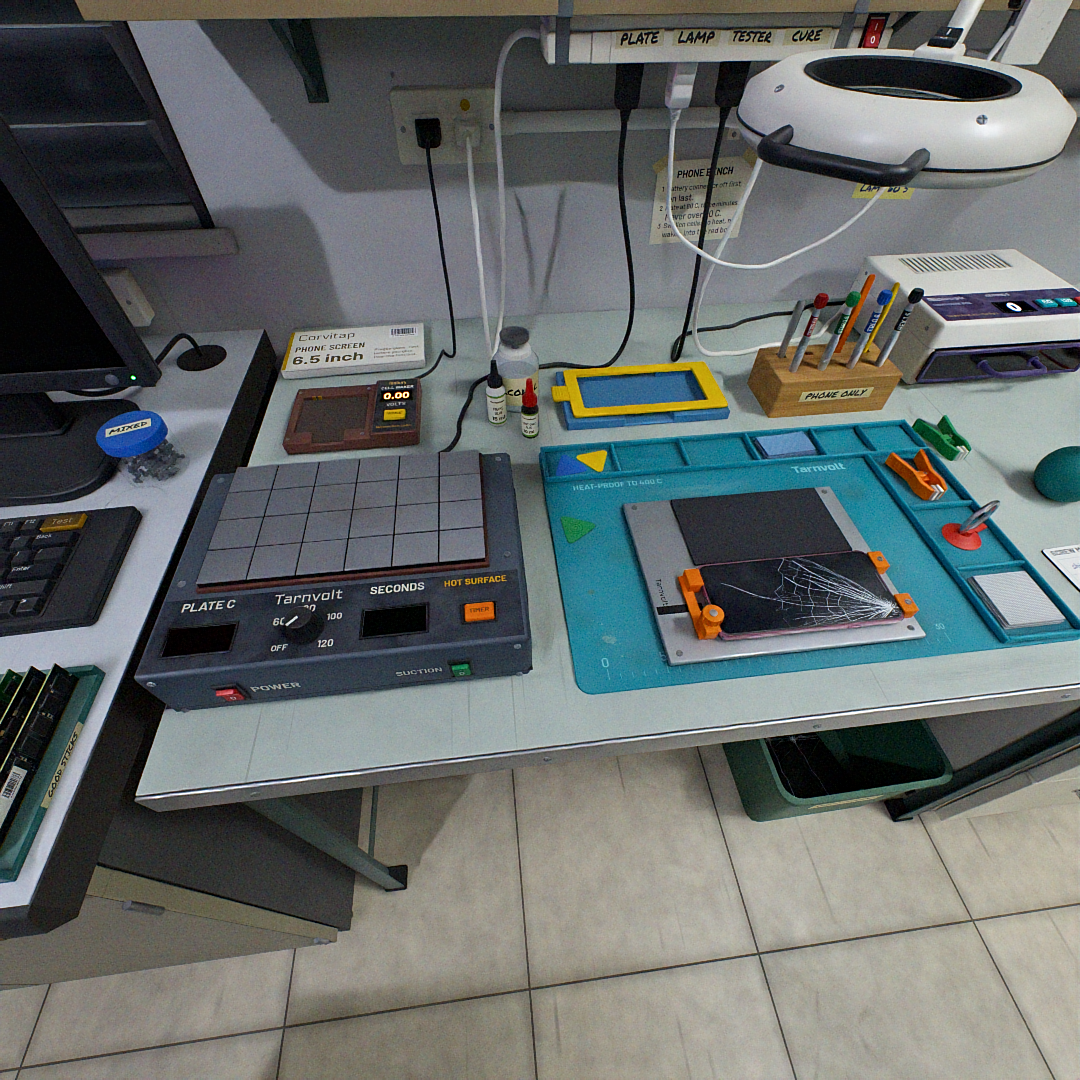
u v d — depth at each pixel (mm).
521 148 662
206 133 615
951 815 972
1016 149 232
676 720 420
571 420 638
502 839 1040
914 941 942
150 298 745
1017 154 233
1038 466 572
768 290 844
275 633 393
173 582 421
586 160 680
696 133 672
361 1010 881
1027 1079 833
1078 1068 841
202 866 531
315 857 814
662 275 805
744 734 429
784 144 252
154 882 462
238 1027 867
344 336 748
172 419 656
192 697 398
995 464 610
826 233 786
